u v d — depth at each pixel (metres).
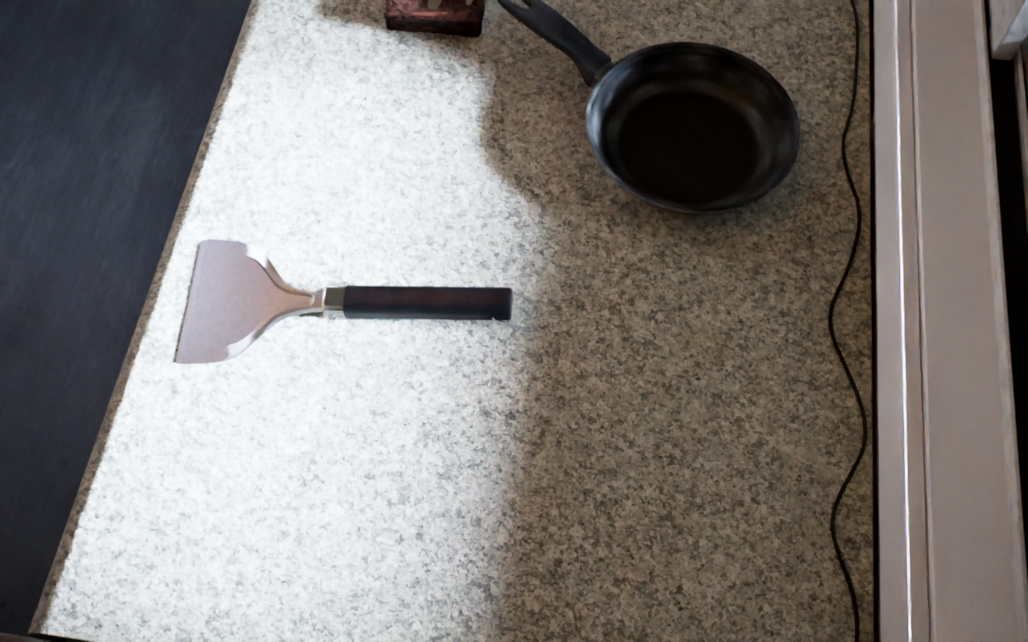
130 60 2.280
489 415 0.938
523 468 0.916
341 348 0.965
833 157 1.076
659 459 0.923
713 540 0.891
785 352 0.974
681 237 1.028
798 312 0.993
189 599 0.859
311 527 0.888
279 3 1.154
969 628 0.742
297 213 1.030
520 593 0.867
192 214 1.027
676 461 0.923
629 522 0.897
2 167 2.146
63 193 2.120
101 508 0.891
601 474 0.915
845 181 1.063
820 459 0.926
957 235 0.892
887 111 0.985
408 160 1.062
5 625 1.733
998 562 0.765
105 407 1.912
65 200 2.113
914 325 0.859
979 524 0.777
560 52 1.131
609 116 1.078
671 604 0.866
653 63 1.094
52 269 2.040
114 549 0.876
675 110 1.094
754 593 0.871
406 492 0.904
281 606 0.858
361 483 0.907
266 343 0.965
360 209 1.034
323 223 1.026
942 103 0.957
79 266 2.045
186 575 0.867
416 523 0.892
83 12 2.339
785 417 0.944
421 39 1.135
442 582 0.870
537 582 0.871
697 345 0.975
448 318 0.963
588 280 1.004
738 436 0.935
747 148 1.073
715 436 0.934
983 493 0.788
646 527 0.895
